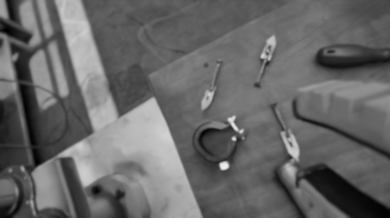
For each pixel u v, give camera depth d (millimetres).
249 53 316
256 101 303
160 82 348
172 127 331
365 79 271
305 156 277
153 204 486
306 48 296
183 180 476
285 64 300
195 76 333
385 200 248
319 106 104
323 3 299
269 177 284
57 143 1440
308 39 297
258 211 282
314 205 126
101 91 1405
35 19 1676
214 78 315
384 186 250
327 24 293
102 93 1401
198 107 325
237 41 324
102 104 1389
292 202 273
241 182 293
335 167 266
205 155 282
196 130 291
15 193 339
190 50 1280
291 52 301
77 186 358
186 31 1306
